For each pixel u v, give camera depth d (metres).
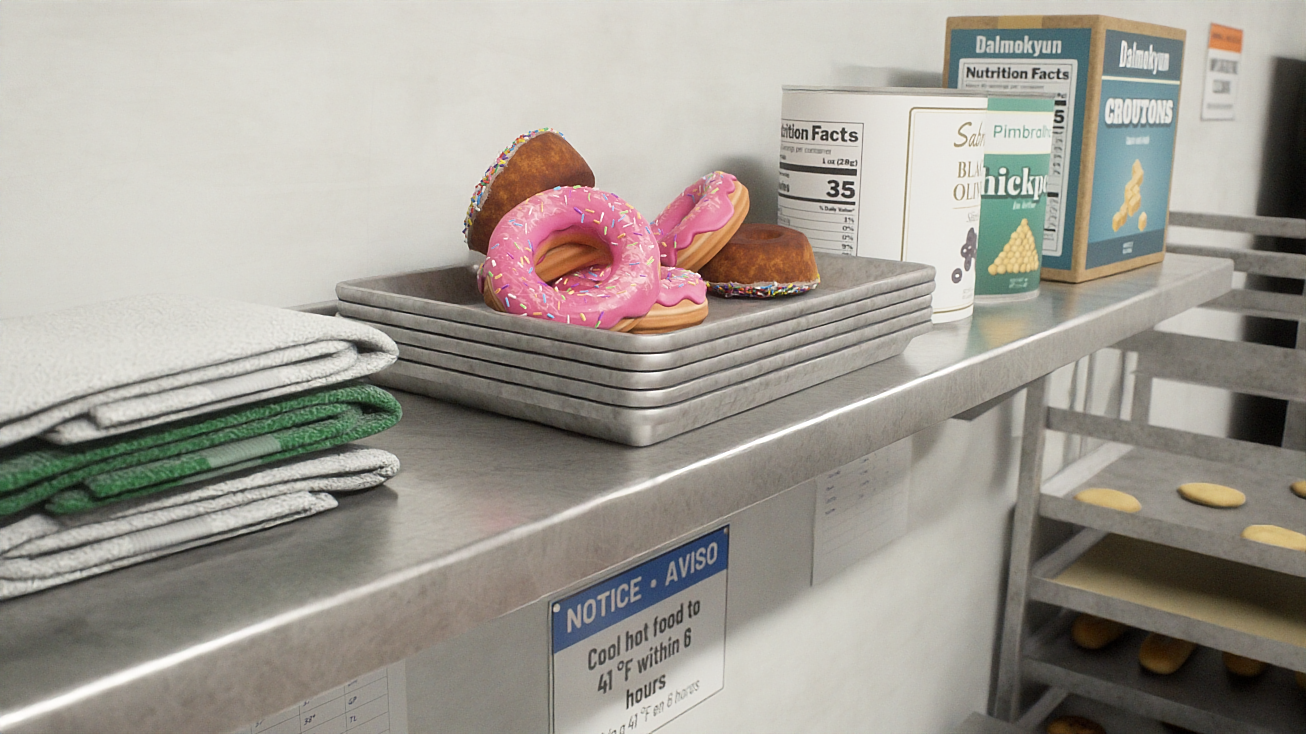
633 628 1.056
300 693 0.409
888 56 1.252
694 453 0.585
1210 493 1.743
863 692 1.447
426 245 0.808
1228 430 2.771
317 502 0.491
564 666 0.989
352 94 0.742
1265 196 2.708
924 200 0.869
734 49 1.042
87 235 0.625
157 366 0.431
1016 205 1.015
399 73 0.768
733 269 0.792
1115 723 1.862
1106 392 1.999
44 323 0.495
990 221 1.011
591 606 1.005
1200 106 2.184
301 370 0.479
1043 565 1.787
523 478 0.543
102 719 0.352
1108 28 1.094
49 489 0.407
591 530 0.519
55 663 0.360
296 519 0.486
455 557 0.458
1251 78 2.452
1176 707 1.614
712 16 1.011
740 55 1.050
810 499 1.270
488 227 0.683
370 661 0.432
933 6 1.313
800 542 1.268
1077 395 1.885
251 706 0.394
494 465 0.561
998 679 1.811
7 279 0.596
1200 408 2.525
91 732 0.350
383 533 0.473
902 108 0.852
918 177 0.864
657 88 0.970
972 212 0.901
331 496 0.497
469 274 0.773
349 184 0.751
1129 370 2.082
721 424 0.637
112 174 0.630
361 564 0.442
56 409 0.404
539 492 0.525
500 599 0.480
